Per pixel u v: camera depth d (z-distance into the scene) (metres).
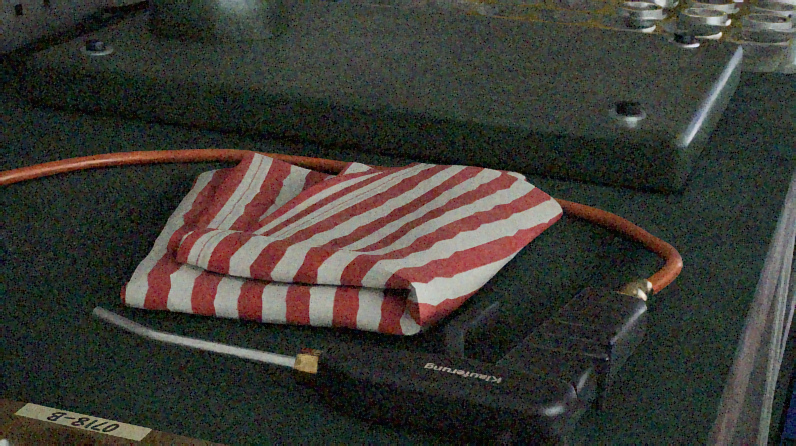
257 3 0.937
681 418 0.525
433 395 0.499
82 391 0.535
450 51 0.929
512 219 0.676
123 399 0.530
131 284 0.603
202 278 0.610
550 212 0.706
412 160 0.818
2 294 0.620
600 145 0.771
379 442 0.503
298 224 0.668
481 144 0.797
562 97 0.824
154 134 0.855
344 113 0.822
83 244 0.680
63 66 0.885
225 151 0.803
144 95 0.869
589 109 0.801
